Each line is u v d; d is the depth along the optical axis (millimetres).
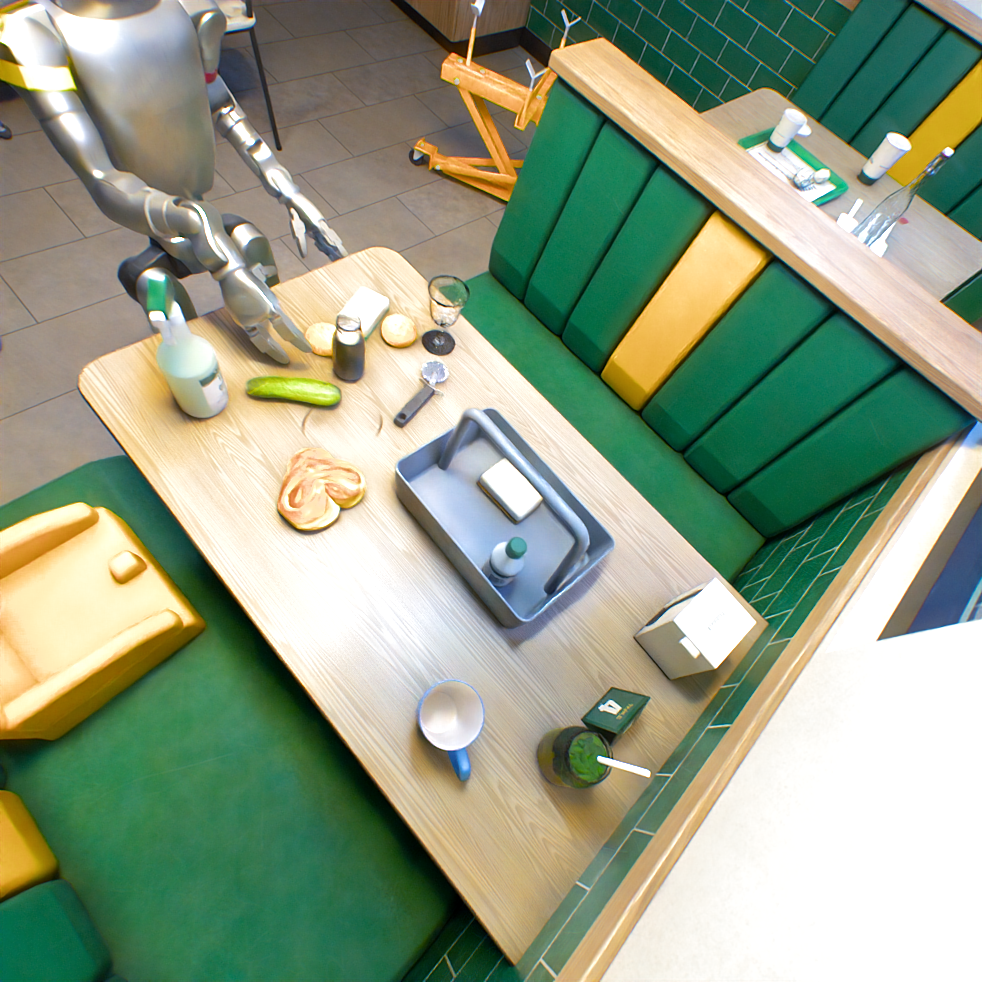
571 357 1606
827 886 458
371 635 844
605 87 1170
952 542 882
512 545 795
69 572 960
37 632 913
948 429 1048
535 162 1364
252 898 897
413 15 3096
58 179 2041
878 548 918
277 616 825
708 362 1307
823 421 1205
